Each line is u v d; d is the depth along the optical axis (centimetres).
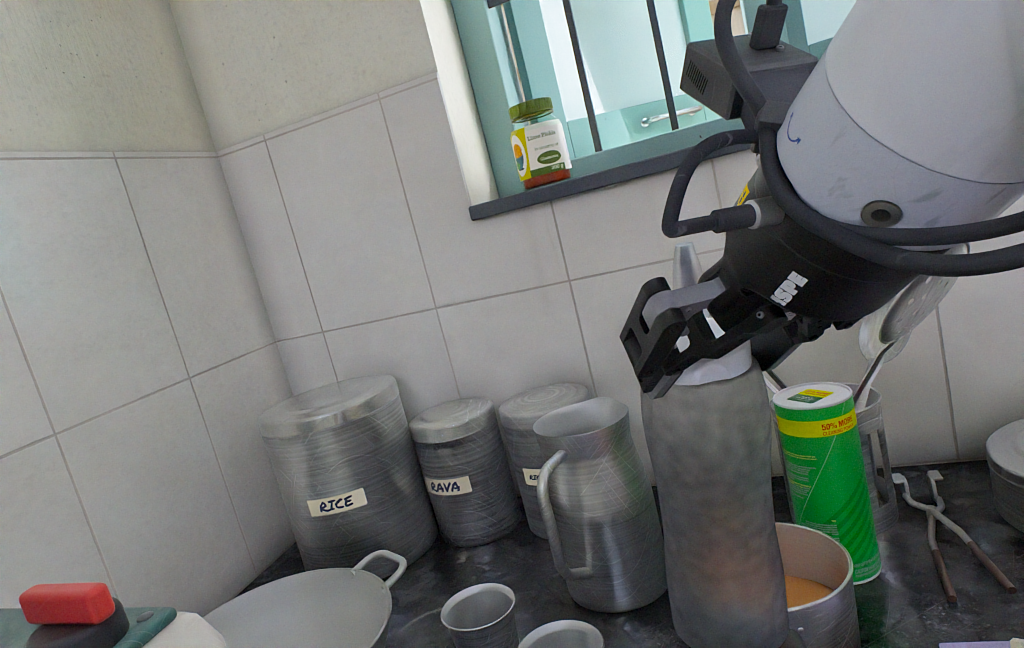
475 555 85.1
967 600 56.2
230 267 101.0
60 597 25.0
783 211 24.8
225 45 98.5
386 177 93.9
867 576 61.5
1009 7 16.1
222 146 103.0
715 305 29.8
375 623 69.0
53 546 69.9
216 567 88.8
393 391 88.3
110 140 86.1
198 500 88.0
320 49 93.4
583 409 73.0
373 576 70.8
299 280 103.2
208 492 89.7
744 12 85.2
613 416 71.2
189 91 100.6
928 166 19.8
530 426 80.6
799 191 23.6
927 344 75.8
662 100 109.3
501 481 87.9
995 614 54.0
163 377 86.3
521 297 91.3
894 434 79.3
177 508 84.8
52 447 71.6
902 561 63.1
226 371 96.5
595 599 66.7
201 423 90.7
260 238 103.8
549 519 61.3
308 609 74.7
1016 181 19.8
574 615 67.8
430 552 89.0
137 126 90.5
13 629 29.1
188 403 89.3
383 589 68.5
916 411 77.9
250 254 105.2
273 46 95.8
